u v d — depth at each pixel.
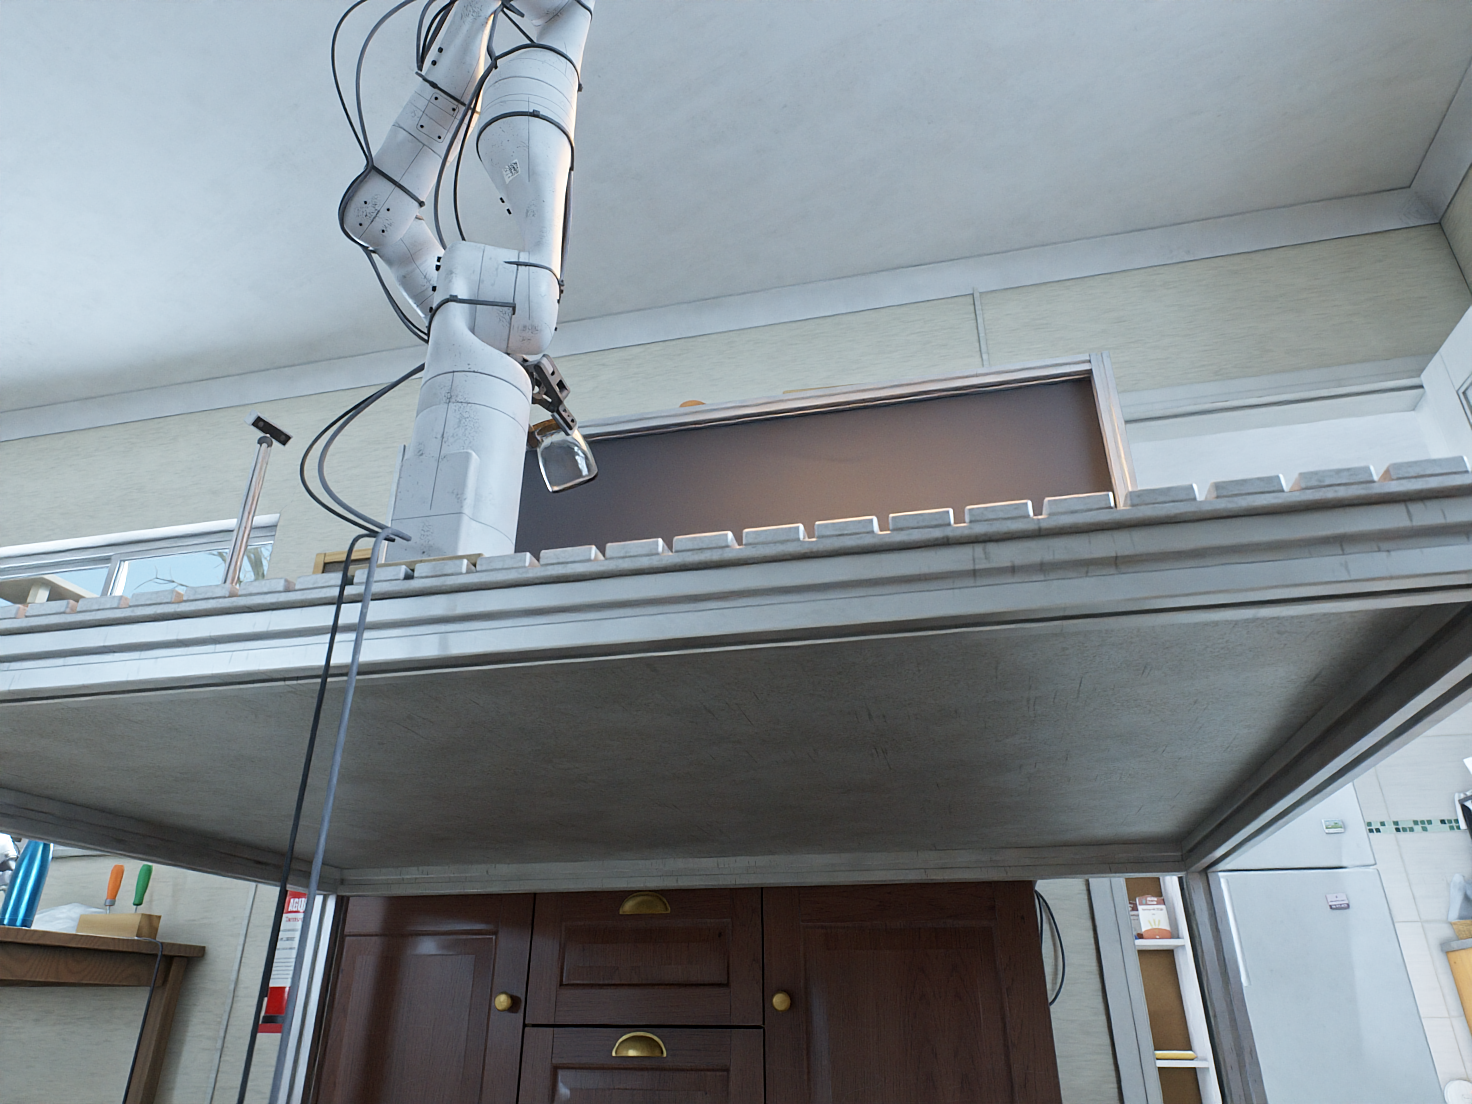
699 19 2.219
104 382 3.492
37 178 2.647
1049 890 2.165
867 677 0.853
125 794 1.309
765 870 1.753
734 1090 1.742
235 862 1.673
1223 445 3.834
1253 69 2.328
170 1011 2.474
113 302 3.103
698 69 2.335
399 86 2.382
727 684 0.873
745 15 2.209
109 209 2.747
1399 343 2.538
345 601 0.704
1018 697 0.903
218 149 2.556
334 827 1.523
